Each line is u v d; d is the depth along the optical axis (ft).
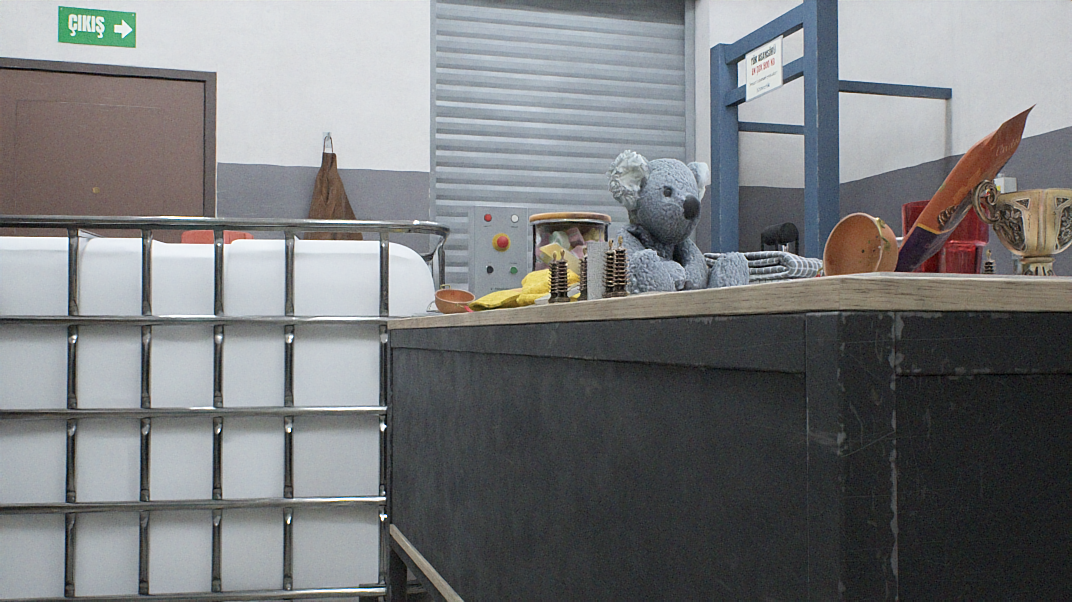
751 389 2.448
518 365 4.374
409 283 8.238
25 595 7.728
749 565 2.452
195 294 7.994
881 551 2.079
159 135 14.454
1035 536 2.209
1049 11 12.567
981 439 2.177
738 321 2.477
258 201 14.808
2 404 7.743
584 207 16.865
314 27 15.101
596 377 3.462
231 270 8.022
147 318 7.790
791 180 17.264
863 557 2.067
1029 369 2.197
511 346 4.420
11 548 7.724
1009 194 2.915
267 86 14.889
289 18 15.003
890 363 2.097
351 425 8.080
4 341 7.757
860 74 16.266
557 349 3.813
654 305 2.951
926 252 3.086
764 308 2.353
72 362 7.745
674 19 17.530
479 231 11.123
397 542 7.295
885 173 15.632
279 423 8.007
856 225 3.207
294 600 7.986
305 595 7.886
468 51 16.473
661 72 17.408
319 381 8.057
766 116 17.163
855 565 2.061
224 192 14.679
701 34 17.197
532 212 16.598
